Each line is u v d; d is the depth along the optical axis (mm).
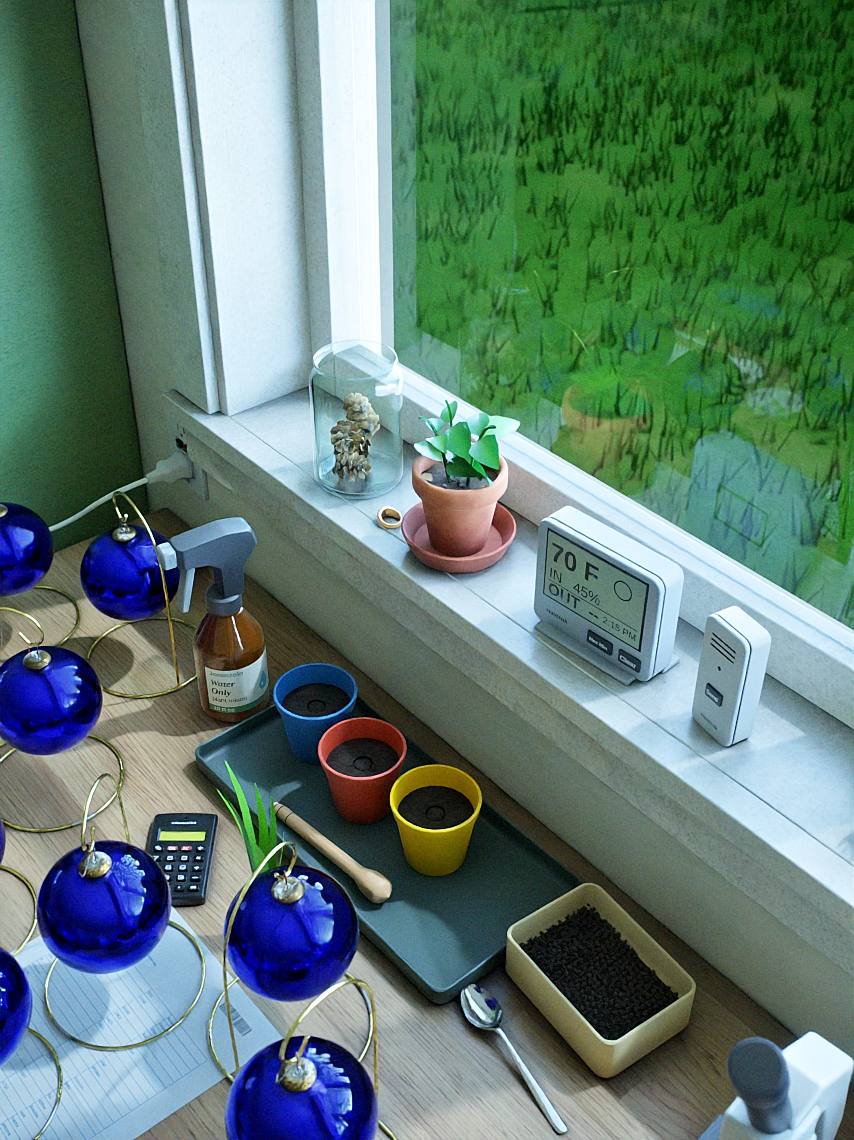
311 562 1381
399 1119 979
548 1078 1005
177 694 1350
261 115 1253
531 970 1033
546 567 1087
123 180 1379
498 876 1157
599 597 1053
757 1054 680
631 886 1143
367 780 1153
